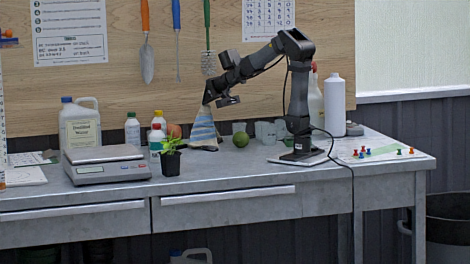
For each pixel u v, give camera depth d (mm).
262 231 4829
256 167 4042
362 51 4844
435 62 4943
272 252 4858
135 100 4494
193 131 4406
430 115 4943
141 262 4710
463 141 5008
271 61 4616
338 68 4698
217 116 4595
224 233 4782
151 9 4449
